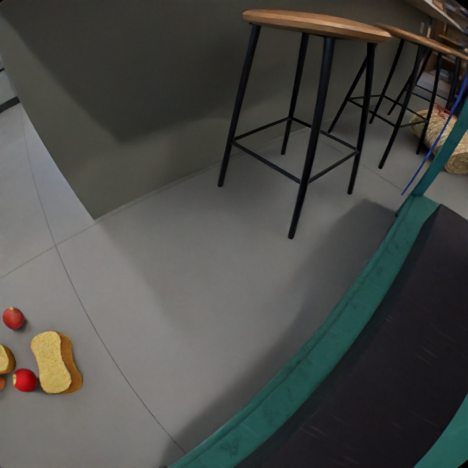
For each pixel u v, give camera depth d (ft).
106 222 2.866
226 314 2.215
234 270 2.480
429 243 1.664
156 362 1.951
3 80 4.918
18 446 1.233
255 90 2.864
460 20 3.799
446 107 3.538
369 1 2.343
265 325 2.147
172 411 1.700
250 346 2.037
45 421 1.517
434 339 1.236
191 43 1.958
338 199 3.034
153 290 2.358
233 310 2.237
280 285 2.375
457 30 4.568
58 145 1.982
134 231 2.780
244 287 2.371
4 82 4.994
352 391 1.113
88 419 1.598
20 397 1.620
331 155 3.583
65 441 1.424
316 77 3.250
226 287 2.373
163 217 2.893
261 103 3.093
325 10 2.275
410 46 3.840
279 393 1.398
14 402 1.571
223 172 2.941
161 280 2.421
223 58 2.275
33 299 2.263
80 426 1.546
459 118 1.578
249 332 2.112
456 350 1.167
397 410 1.008
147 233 2.760
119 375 1.867
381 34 1.133
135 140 2.471
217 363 1.953
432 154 3.749
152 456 1.441
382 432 0.940
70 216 2.939
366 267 1.971
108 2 1.229
